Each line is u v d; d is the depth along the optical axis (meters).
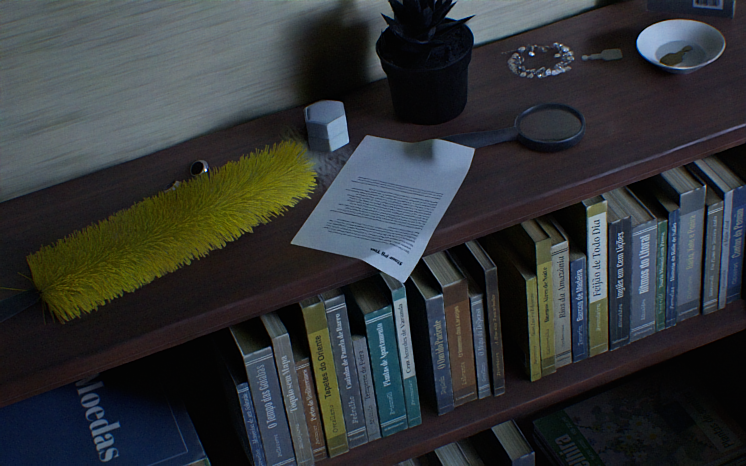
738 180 1.905
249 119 1.882
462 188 1.714
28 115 1.756
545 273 1.838
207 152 1.820
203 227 1.631
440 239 1.668
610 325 1.943
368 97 1.872
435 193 1.712
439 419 1.913
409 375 1.848
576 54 1.896
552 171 1.720
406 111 1.808
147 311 1.611
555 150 1.745
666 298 1.959
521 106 1.823
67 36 1.716
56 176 1.820
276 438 1.823
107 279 1.609
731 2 1.904
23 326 1.614
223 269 1.650
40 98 1.749
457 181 1.724
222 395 1.986
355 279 1.678
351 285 1.806
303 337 1.770
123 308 1.619
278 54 1.842
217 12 1.774
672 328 1.993
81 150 1.812
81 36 1.723
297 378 1.783
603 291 1.902
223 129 1.875
